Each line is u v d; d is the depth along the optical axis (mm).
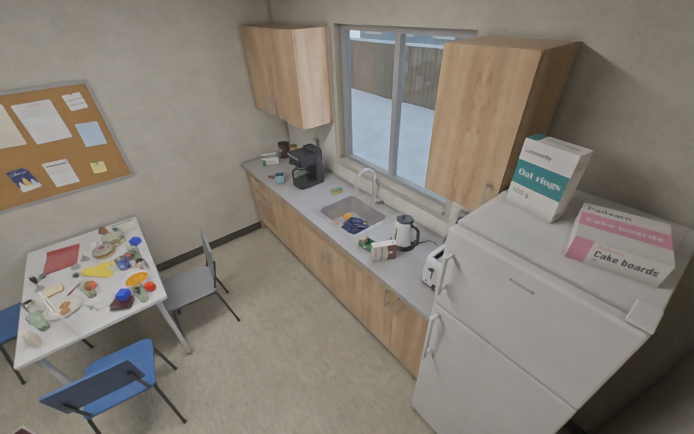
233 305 2908
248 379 2333
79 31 2138
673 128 1084
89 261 2388
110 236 2511
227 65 2817
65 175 2436
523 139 1271
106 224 2787
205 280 2564
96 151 2491
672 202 1163
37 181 2346
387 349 2491
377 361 2412
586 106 1255
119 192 2736
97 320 1933
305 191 2811
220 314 2830
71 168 2440
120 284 2178
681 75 1021
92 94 2316
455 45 1259
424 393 1879
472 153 1394
